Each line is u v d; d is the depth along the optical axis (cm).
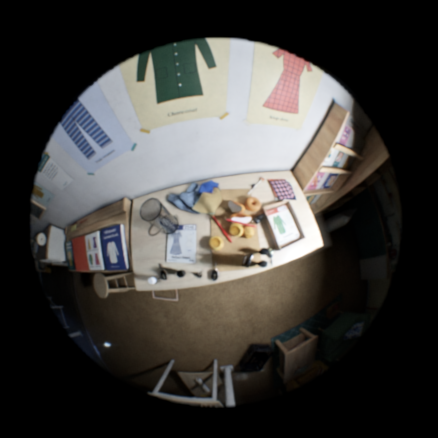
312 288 130.9
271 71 14.8
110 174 47.1
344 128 26.3
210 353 103.4
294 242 60.8
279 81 18.6
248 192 72.0
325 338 70.5
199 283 55.7
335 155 48.4
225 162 66.2
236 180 75.6
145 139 38.5
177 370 83.8
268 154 63.3
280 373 60.9
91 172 38.2
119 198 68.9
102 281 82.1
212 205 66.2
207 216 67.6
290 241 61.2
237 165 70.4
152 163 53.1
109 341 88.0
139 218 68.1
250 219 61.0
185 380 59.2
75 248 54.8
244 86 23.6
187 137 44.7
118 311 120.1
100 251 60.0
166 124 35.2
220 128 43.3
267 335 111.4
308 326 106.4
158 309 128.6
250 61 12.1
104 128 23.3
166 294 137.1
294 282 137.6
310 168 60.8
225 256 59.8
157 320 122.0
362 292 101.4
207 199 65.6
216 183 74.5
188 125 38.8
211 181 74.2
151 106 25.2
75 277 129.3
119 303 125.8
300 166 70.0
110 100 14.2
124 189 63.0
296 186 74.6
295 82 16.6
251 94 27.0
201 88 23.5
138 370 67.4
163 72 13.5
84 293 120.3
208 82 21.4
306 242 61.0
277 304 128.6
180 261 58.9
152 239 63.5
